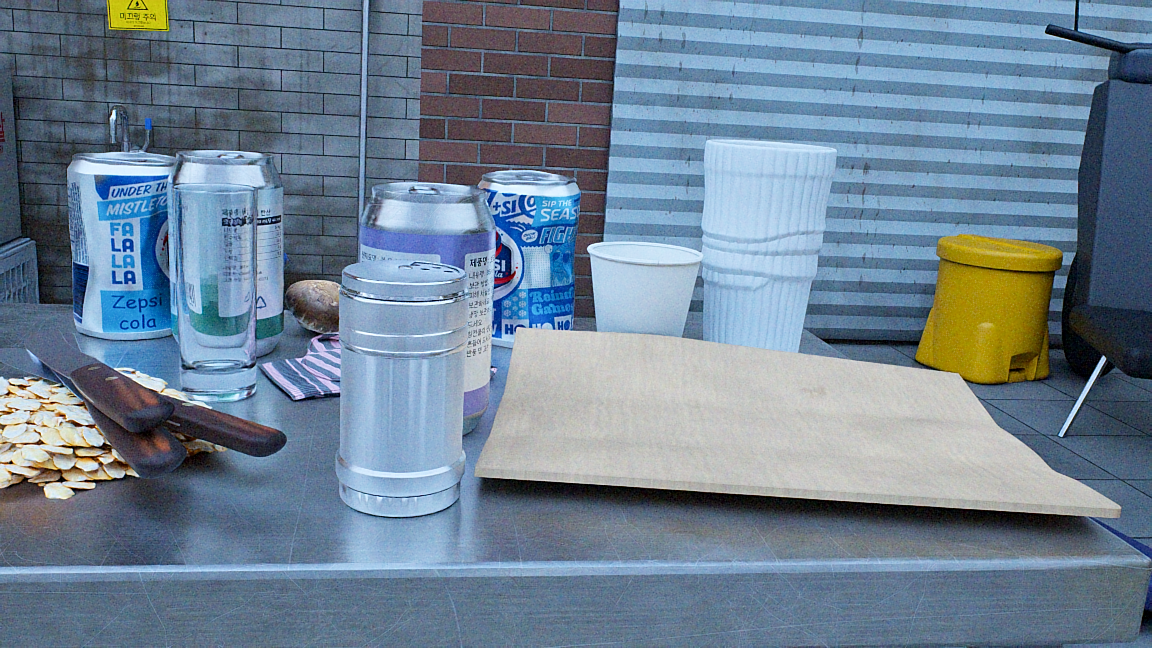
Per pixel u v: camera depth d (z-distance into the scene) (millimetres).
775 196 667
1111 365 3083
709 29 3137
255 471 460
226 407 543
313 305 683
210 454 477
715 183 688
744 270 683
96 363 473
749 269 682
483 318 506
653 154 3200
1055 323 3542
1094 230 2896
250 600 374
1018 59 3293
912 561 413
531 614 391
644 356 623
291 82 3013
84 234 646
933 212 3372
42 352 515
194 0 2923
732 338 703
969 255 3031
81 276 656
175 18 2927
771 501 462
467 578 384
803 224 676
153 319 660
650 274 632
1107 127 2900
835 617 411
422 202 480
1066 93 3341
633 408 563
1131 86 2894
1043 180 3411
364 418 413
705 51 3149
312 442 500
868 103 3255
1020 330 3039
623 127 3168
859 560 410
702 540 418
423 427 414
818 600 408
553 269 700
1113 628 432
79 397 468
